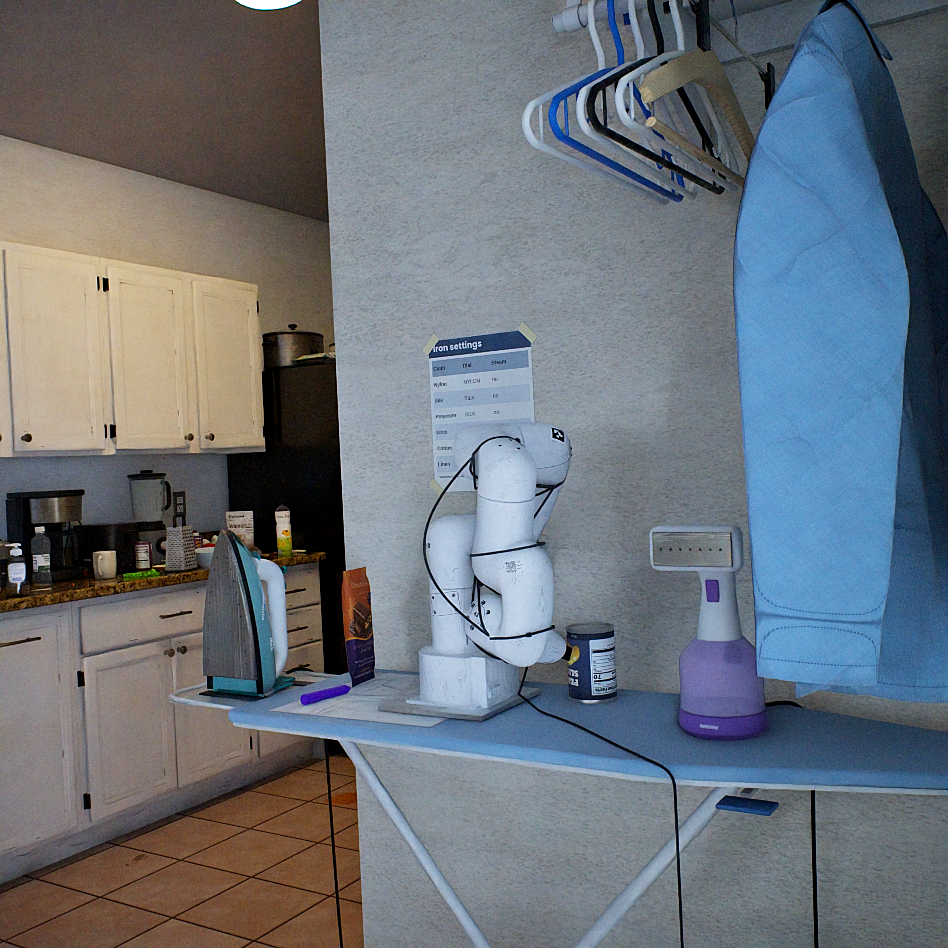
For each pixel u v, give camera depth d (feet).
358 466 6.553
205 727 12.825
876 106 3.697
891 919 4.909
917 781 3.789
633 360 5.526
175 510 15.067
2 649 10.541
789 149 3.168
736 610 4.451
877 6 4.757
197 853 11.345
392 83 6.319
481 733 4.634
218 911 9.808
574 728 4.643
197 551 13.387
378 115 6.383
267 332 16.875
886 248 3.085
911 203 3.995
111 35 11.459
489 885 6.121
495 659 5.054
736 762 4.021
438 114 6.146
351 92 6.490
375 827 6.569
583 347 5.682
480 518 4.518
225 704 5.659
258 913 9.720
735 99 4.341
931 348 4.002
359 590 5.797
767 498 3.185
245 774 13.763
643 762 4.097
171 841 11.758
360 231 6.486
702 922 5.416
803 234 3.144
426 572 6.295
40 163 13.384
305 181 16.392
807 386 3.137
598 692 5.086
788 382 3.157
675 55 4.082
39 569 11.762
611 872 5.690
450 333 6.148
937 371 4.428
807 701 5.089
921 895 4.834
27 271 11.997
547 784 5.889
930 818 4.802
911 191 4.002
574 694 5.139
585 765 4.224
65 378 12.380
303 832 11.846
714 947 5.385
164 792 12.214
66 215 13.690
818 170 3.132
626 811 5.630
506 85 5.891
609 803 5.683
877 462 3.089
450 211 6.121
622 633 5.610
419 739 4.668
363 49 6.429
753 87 5.138
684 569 4.275
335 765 14.474
